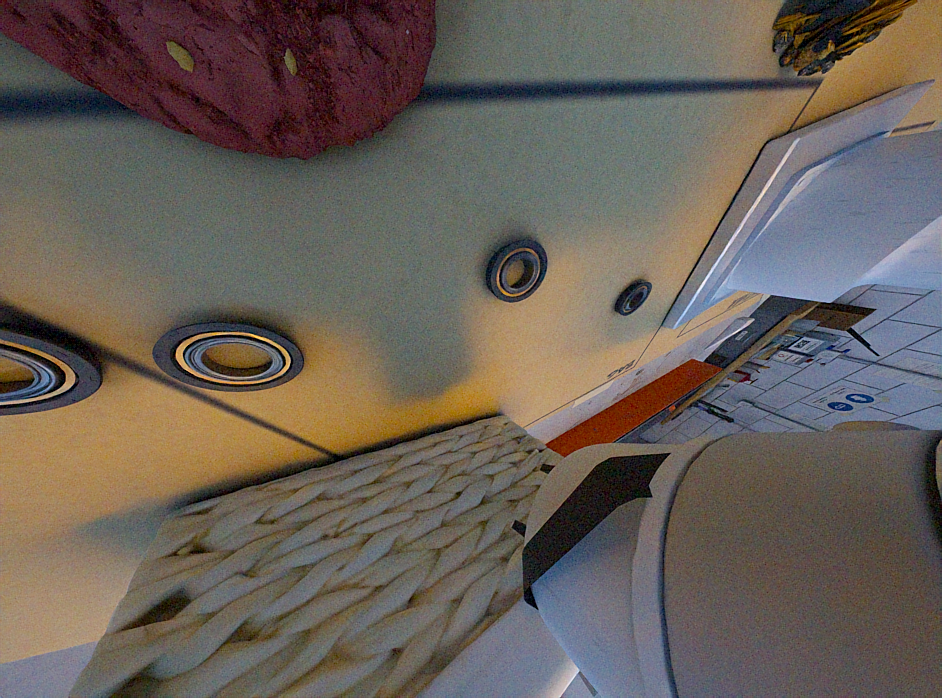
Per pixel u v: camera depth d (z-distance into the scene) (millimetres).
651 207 130
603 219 119
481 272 105
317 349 92
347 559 99
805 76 120
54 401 61
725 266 209
